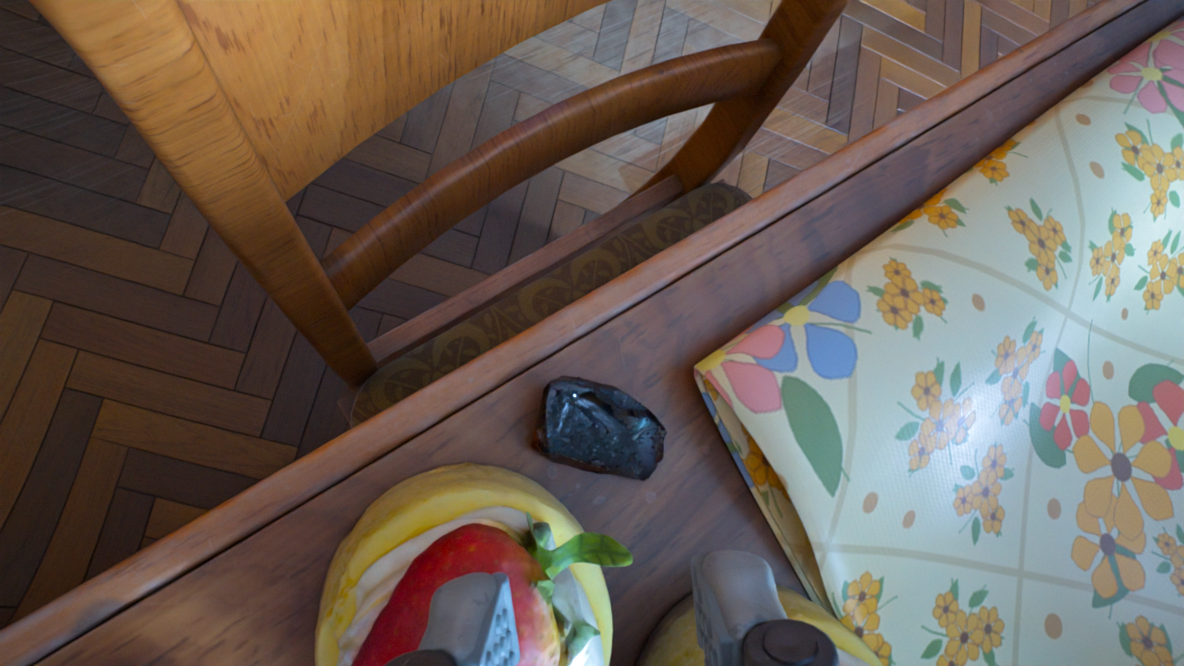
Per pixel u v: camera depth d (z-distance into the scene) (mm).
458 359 473
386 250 338
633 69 1095
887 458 208
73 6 131
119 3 135
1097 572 247
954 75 1303
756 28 1180
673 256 222
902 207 253
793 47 407
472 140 999
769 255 233
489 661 95
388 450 188
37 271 807
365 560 147
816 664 82
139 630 163
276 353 873
